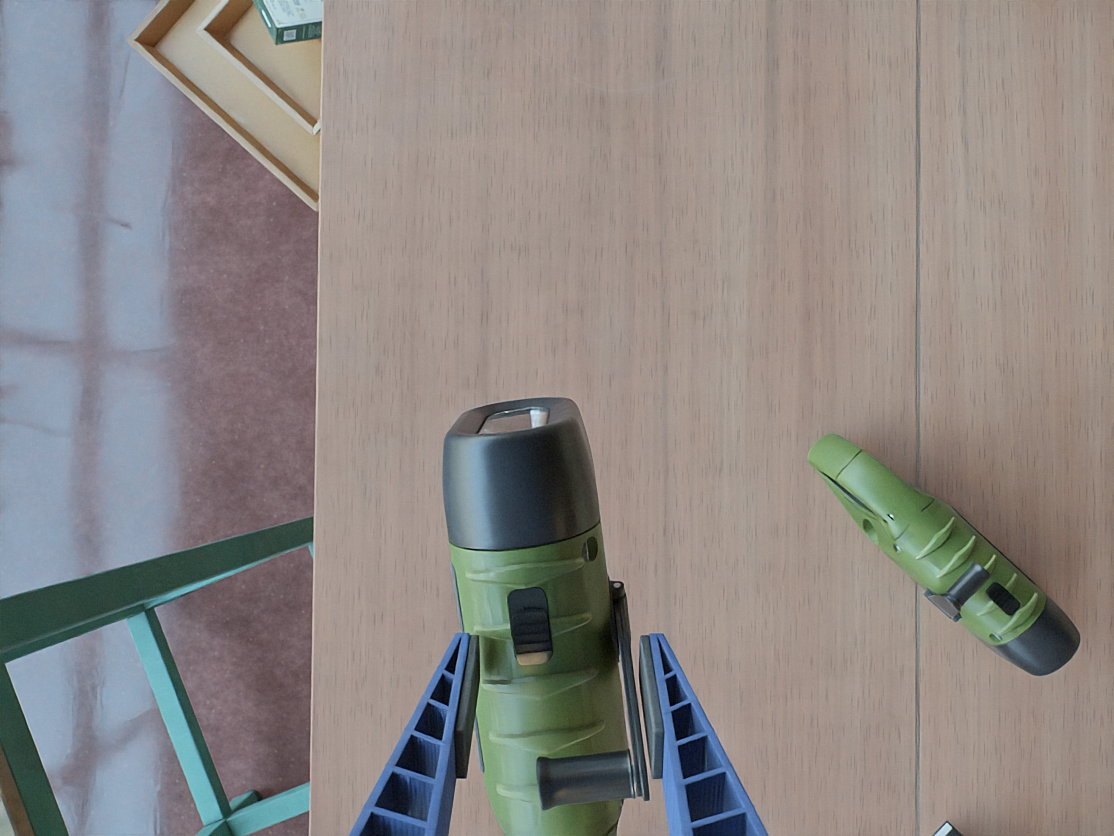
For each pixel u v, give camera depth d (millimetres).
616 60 495
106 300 1606
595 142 495
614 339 492
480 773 490
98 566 1596
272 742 1574
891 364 484
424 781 157
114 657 1591
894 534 430
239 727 1577
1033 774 475
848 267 486
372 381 498
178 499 1592
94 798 1587
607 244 493
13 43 1626
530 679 199
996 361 481
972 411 481
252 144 1563
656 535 488
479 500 196
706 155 491
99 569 1596
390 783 159
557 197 495
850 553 483
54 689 1595
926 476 482
